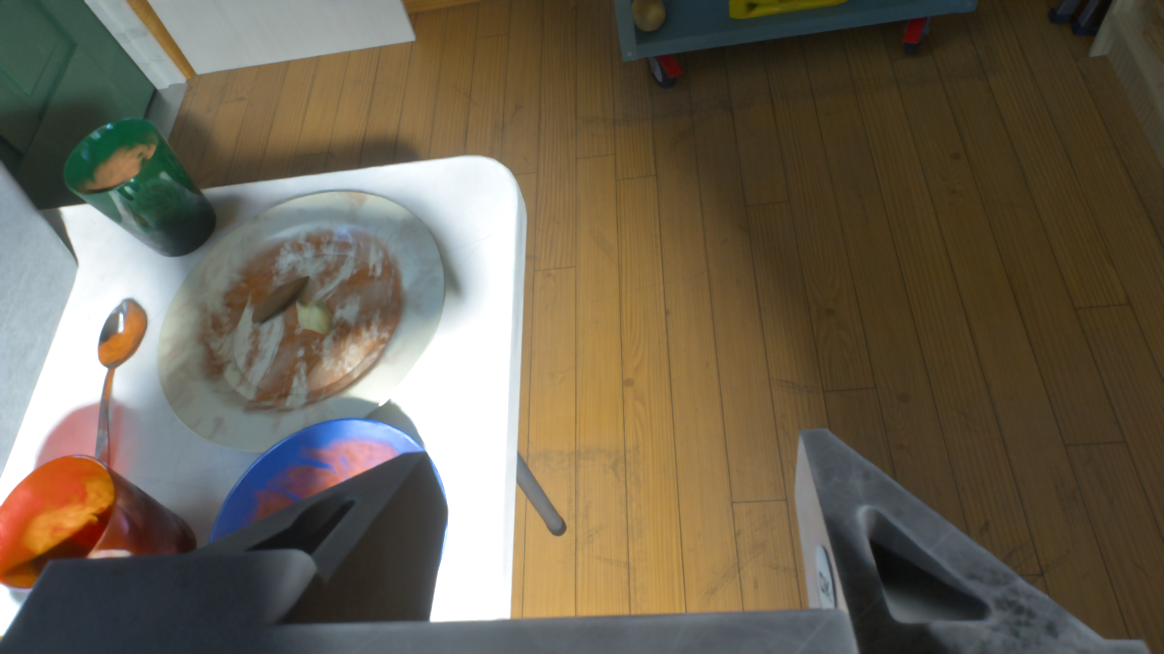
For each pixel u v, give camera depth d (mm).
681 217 1516
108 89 1861
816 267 1404
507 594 498
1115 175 1385
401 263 598
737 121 1613
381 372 548
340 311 602
